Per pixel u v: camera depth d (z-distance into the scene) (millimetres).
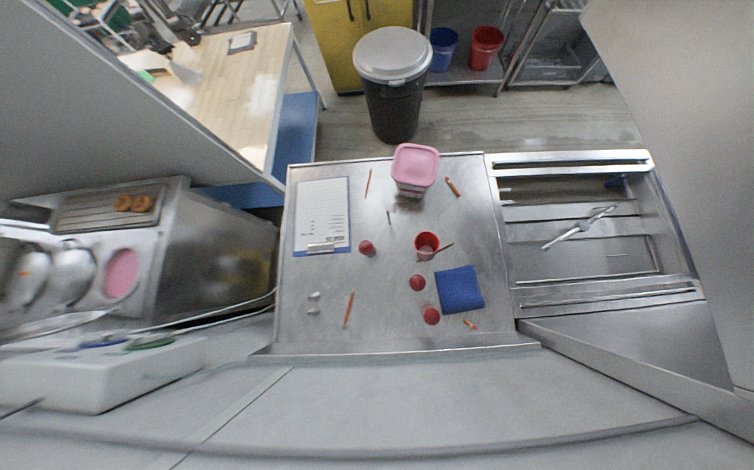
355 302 660
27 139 556
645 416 237
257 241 1311
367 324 641
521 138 1823
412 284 576
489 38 1682
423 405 319
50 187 857
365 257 697
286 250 715
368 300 660
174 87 1174
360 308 655
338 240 712
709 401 204
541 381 358
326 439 255
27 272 688
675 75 211
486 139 1833
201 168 847
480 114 1910
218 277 994
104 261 710
